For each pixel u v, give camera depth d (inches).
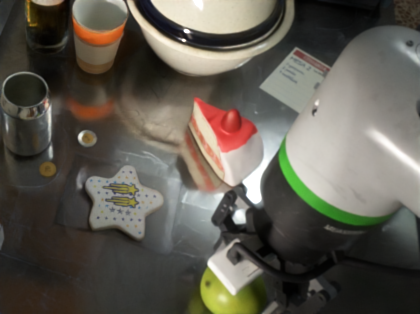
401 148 16.21
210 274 26.33
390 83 16.42
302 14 38.33
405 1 87.95
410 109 16.06
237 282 21.66
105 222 29.48
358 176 17.74
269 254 22.50
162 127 33.25
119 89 34.82
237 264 21.99
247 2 29.41
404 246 29.14
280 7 31.88
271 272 20.09
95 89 34.82
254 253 22.27
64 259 28.80
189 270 28.46
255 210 23.36
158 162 31.94
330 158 18.14
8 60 36.13
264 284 28.06
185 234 29.53
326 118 18.00
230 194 24.99
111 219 29.58
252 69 35.68
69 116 33.70
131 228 29.30
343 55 17.78
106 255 28.91
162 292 27.85
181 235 29.50
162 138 32.83
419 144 15.89
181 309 27.39
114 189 30.55
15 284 28.09
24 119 29.04
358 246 29.15
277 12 31.60
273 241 22.25
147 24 31.35
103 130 33.15
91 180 30.86
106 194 30.38
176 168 31.72
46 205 30.47
